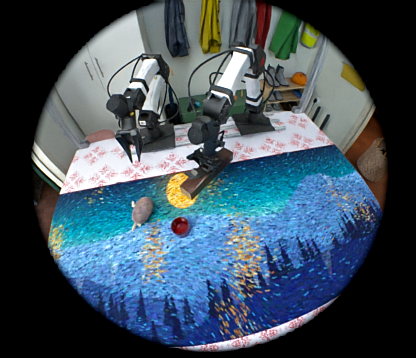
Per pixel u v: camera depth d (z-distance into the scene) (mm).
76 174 725
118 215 588
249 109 785
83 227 558
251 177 675
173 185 665
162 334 360
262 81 1827
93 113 1348
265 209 584
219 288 437
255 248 502
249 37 1386
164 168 726
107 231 549
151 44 1355
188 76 1685
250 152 768
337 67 1411
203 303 414
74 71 1021
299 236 516
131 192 650
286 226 541
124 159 771
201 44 1404
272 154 754
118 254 500
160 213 590
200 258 491
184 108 1676
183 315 395
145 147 779
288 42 1423
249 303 408
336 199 592
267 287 431
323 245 491
